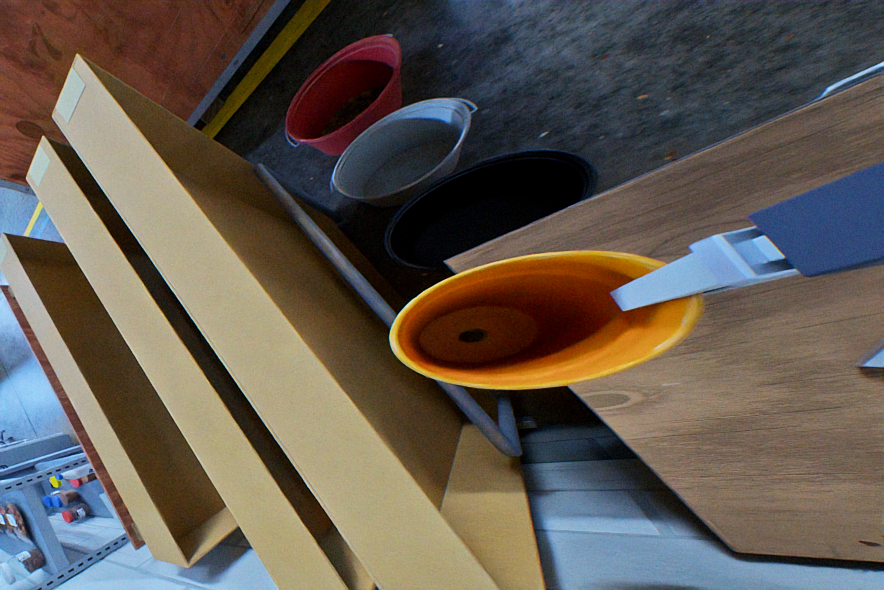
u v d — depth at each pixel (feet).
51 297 3.253
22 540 3.676
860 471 1.050
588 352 0.805
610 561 1.439
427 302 0.956
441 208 3.201
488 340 1.053
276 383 1.342
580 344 0.844
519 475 2.037
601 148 2.630
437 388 3.651
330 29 3.652
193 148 2.531
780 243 0.478
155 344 1.808
